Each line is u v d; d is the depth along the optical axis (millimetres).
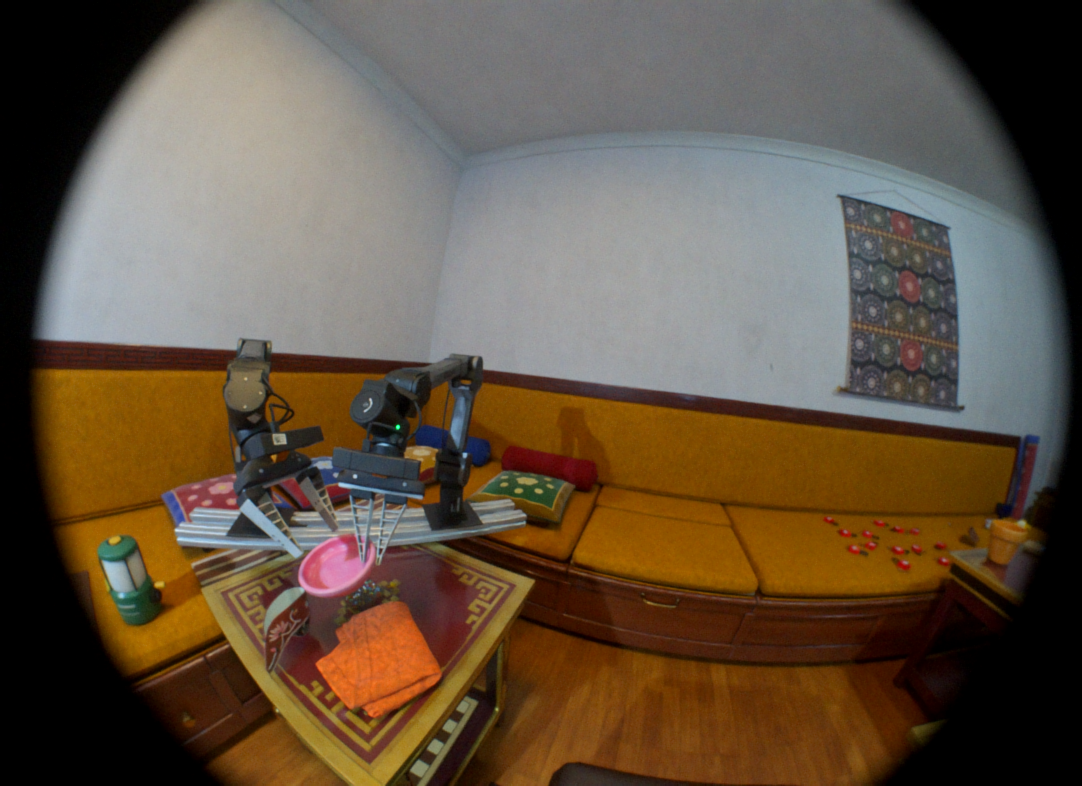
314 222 1106
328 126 988
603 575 912
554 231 1825
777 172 1346
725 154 1450
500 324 1947
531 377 1774
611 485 1606
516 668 786
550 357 1836
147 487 467
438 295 2119
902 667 409
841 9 367
